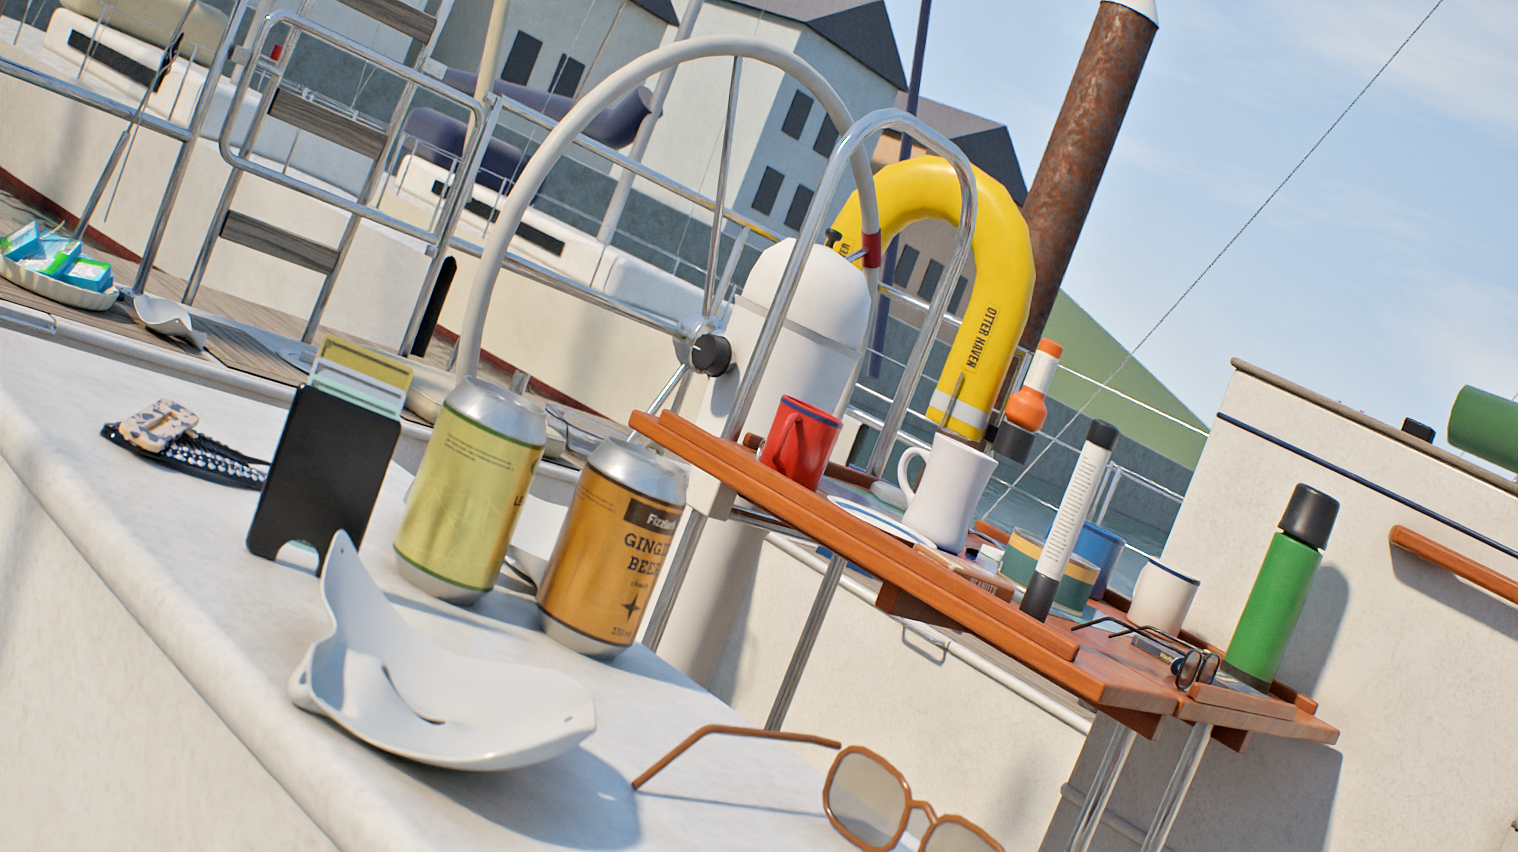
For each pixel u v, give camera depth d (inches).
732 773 35.07
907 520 82.29
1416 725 84.57
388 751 27.01
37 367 39.93
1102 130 389.79
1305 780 88.05
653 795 31.28
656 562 38.95
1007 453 155.46
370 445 34.34
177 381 46.47
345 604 30.20
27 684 33.02
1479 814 81.37
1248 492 93.33
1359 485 89.09
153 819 28.93
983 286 157.80
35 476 33.60
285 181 124.43
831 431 77.12
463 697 30.30
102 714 30.70
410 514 37.62
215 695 27.72
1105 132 390.29
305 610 32.10
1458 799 82.28
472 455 37.01
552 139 87.47
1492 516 83.84
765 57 96.31
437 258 137.84
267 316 346.06
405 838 24.23
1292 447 91.99
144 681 29.84
